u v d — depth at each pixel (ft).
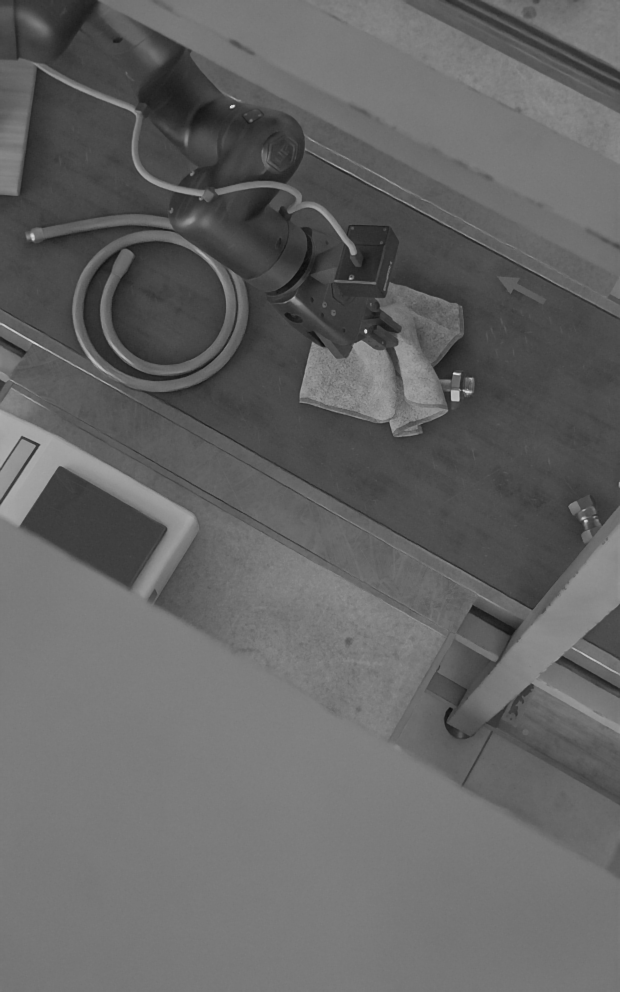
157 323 5.818
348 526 5.618
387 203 5.957
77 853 1.376
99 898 1.366
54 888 1.368
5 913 1.362
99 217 5.928
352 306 5.155
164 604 5.538
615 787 7.108
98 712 1.409
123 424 5.709
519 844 1.382
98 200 5.947
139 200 5.949
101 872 1.372
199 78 4.882
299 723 1.408
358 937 1.360
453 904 1.368
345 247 4.882
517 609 5.544
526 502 5.652
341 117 2.477
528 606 5.552
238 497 5.641
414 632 5.522
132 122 6.035
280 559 5.586
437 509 5.641
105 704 1.411
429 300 5.805
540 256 5.903
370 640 5.513
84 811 1.385
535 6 6.188
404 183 5.976
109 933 1.358
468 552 5.601
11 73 6.036
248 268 4.885
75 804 1.387
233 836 1.381
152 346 5.794
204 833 1.382
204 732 1.405
